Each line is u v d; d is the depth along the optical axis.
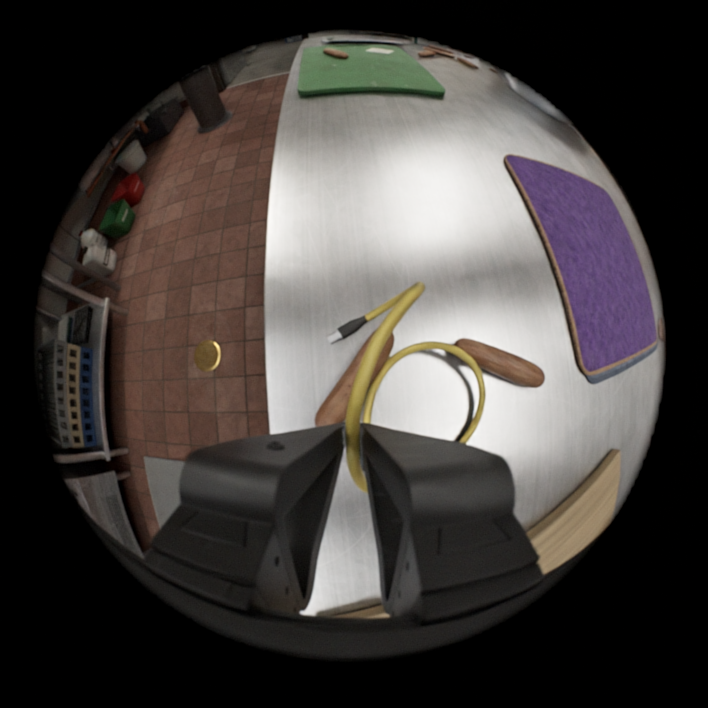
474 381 0.201
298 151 0.244
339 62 0.279
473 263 0.217
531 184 0.228
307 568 0.054
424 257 0.219
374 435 0.077
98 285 1.219
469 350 0.186
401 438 0.069
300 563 0.055
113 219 1.211
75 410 0.752
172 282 1.193
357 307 0.212
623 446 0.181
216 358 1.120
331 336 0.201
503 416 0.195
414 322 0.209
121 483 1.016
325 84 0.259
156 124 1.248
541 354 0.203
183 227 1.247
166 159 1.382
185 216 1.261
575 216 0.222
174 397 1.095
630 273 0.210
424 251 0.219
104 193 1.253
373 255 0.219
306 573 0.053
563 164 0.247
